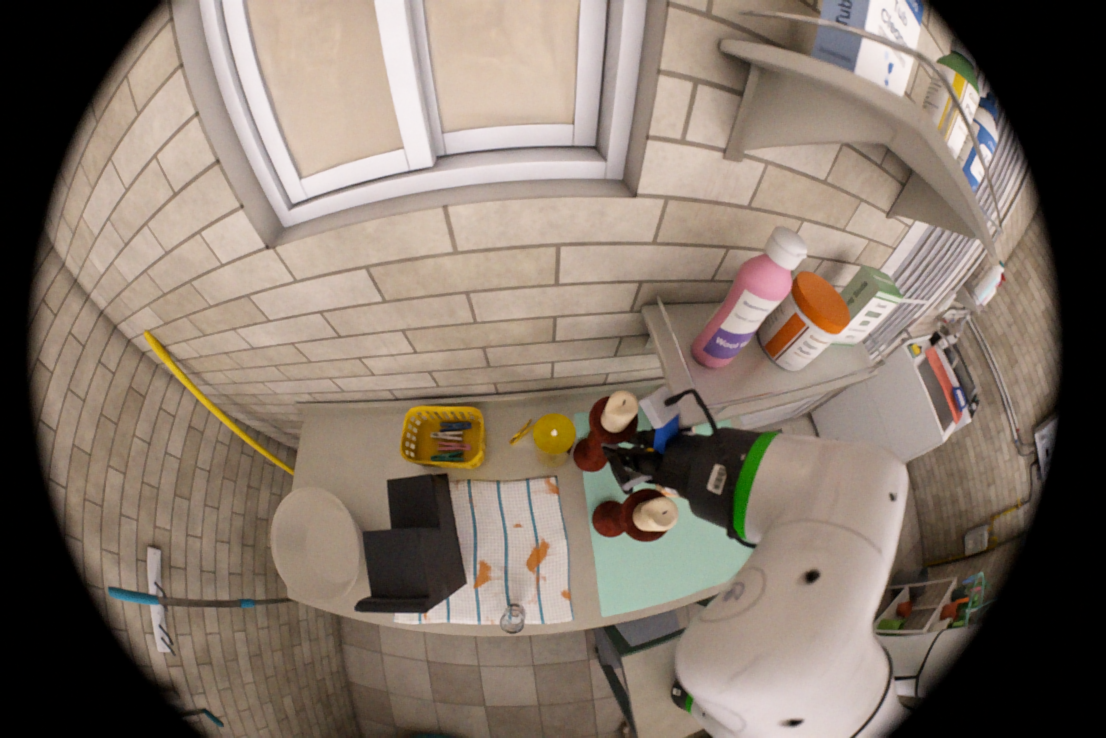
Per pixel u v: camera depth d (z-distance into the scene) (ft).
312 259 0.914
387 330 1.340
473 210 0.885
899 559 2.377
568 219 0.954
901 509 0.257
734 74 0.500
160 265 0.610
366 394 1.894
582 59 0.694
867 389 3.282
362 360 1.532
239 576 1.504
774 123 0.508
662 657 1.297
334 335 1.314
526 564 1.533
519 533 1.646
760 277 0.762
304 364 1.498
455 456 1.920
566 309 1.357
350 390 1.826
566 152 0.964
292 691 1.080
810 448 0.524
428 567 1.024
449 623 1.283
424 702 2.140
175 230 0.541
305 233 0.849
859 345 1.242
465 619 1.303
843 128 0.310
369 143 0.782
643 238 1.041
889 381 2.785
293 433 2.619
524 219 0.939
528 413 2.120
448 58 0.661
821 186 0.774
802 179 0.767
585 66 0.717
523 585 1.454
